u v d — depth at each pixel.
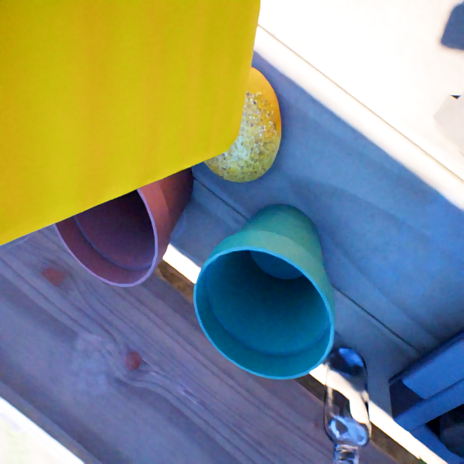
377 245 0.243
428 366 0.229
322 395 0.554
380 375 0.299
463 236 0.218
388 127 0.205
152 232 0.277
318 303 0.228
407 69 0.188
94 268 0.245
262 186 0.256
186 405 0.304
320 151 0.227
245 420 0.324
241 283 0.266
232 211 0.277
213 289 0.233
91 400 0.268
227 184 0.267
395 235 0.235
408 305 0.256
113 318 0.325
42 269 0.322
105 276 0.243
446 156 0.201
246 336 0.243
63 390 0.263
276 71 0.214
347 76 0.201
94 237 0.255
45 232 0.351
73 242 0.244
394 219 0.230
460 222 0.215
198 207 0.289
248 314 0.255
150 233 0.277
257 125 0.203
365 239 0.245
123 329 0.323
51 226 0.360
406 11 0.176
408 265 0.241
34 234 0.343
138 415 0.278
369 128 0.209
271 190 0.255
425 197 0.216
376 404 0.318
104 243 0.259
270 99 0.206
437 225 0.220
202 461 0.280
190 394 0.313
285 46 0.207
